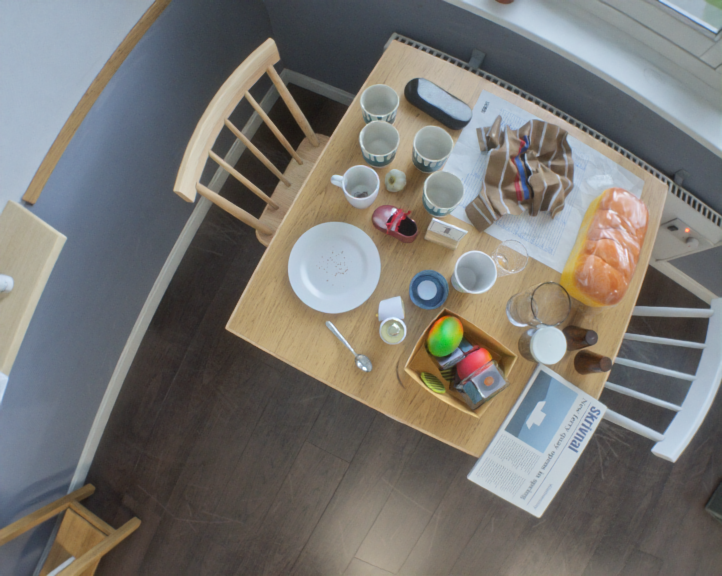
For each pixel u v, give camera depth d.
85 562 1.097
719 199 1.022
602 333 0.868
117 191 1.086
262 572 1.468
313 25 1.282
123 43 0.805
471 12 0.930
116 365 1.489
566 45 0.859
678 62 0.855
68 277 1.029
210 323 1.607
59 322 1.059
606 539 1.478
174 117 1.170
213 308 1.615
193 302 1.618
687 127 0.838
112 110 0.905
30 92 0.652
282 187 1.207
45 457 1.194
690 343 0.864
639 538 1.474
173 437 1.544
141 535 1.480
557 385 0.842
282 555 1.480
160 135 1.152
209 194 0.907
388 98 0.875
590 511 1.498
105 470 1.518
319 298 0.864
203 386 1.573
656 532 1.476
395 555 1.482
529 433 0.829
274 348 0.864
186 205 1.505
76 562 1.076
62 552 1.278
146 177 1.189
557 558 1.471
